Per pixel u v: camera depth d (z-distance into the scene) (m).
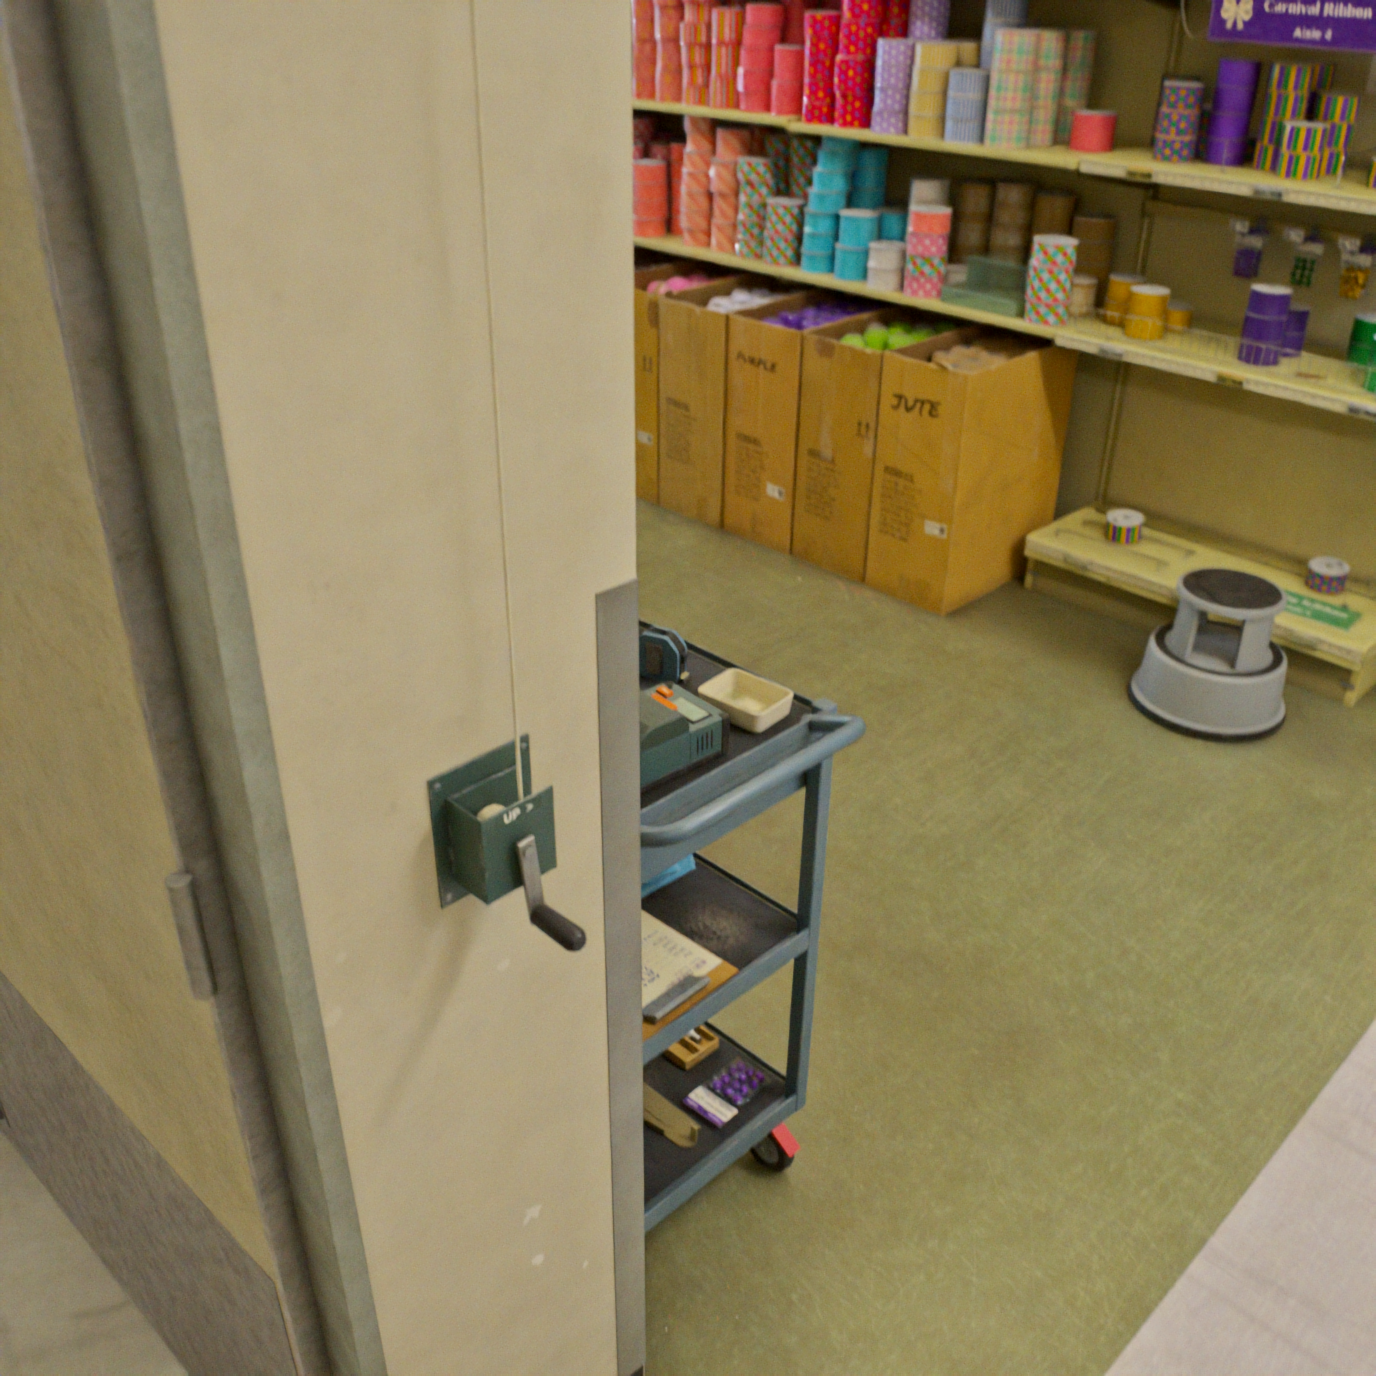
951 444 3.812
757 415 4.324
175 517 0.890
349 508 0.967
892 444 3.968
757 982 1.925
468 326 0.983
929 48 3.803
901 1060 2.449
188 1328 1.732
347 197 0.875
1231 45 3.619
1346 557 3.894
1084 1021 2.540
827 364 4.040
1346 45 2.986
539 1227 1.497
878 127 4.008
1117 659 3.829
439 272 0.948
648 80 4.670
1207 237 3.859
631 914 1.400
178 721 0.998
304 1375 1.388
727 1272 2.052
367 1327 1.316
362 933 1.131
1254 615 3.323
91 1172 1.798
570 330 1.055
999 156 3.746
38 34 0.760
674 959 1.940
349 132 0.859
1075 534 4.125
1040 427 4.077
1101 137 3.705
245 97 0.802
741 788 1.554
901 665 3.784
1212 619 3.776
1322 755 3.384
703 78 4.496
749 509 4.506
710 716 1.696
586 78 0.976
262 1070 1.189
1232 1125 2.313
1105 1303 2.005
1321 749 3.409
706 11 4.395
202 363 0.833
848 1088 2.388
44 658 1.110
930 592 4.061
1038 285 3.817
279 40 0.803
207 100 0.786
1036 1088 2.390
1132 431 4.253
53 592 1.033
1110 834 3.076
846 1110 2.343
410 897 1.157
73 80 0.775
